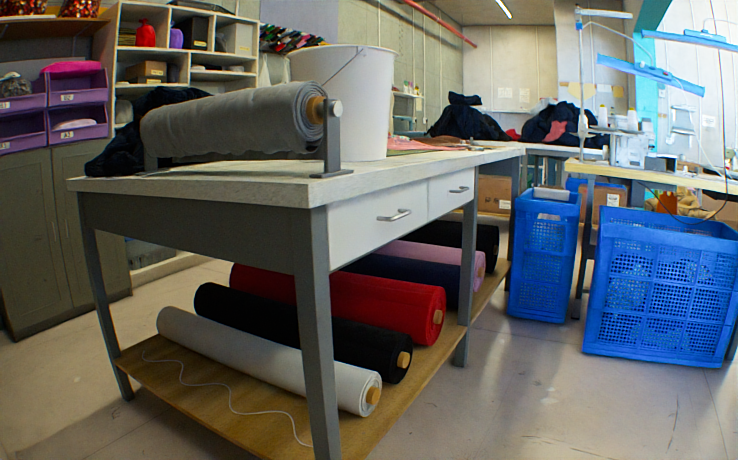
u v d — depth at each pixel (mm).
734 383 1174
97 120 1969
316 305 652
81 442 951
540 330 1834
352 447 893
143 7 1973
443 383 1460
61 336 1594
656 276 1448
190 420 1182
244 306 1360
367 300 1376
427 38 6678
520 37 7718
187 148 766
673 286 1391
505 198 3489
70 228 1738
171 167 1041
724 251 1210
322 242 647
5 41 1379
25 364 1287
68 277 1746
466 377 1492
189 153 792
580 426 1149
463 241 1444
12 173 1366
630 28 3773
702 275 1289
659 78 1703
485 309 2088
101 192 880
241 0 3083
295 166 847
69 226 1729
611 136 1767
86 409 1120
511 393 1373
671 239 1318
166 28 2154
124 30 1905
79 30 1765
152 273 2415
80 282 1820
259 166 884
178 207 779
